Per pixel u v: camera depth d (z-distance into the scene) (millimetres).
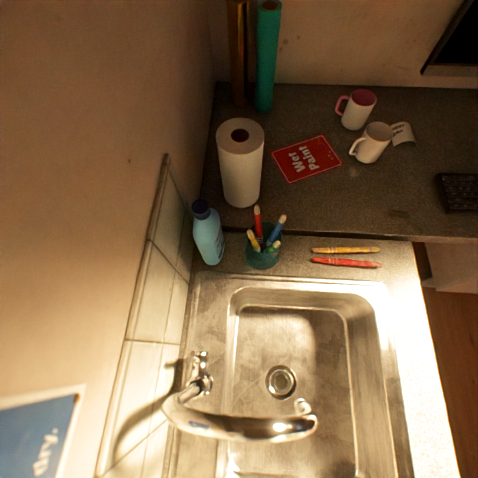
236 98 917
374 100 821
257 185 715
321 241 734
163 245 477
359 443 680
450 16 765
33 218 202
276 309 831
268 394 741
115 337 338
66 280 242
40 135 204
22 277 195
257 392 743
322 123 904
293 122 908
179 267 593
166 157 478
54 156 219
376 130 803
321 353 779
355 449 688
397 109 923
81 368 271
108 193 304
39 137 203
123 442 357
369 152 791
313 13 781
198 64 711
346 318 804
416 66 901
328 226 752
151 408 460
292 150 860
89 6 253
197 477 536
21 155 188
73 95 238
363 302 688
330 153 852
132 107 351
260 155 609
